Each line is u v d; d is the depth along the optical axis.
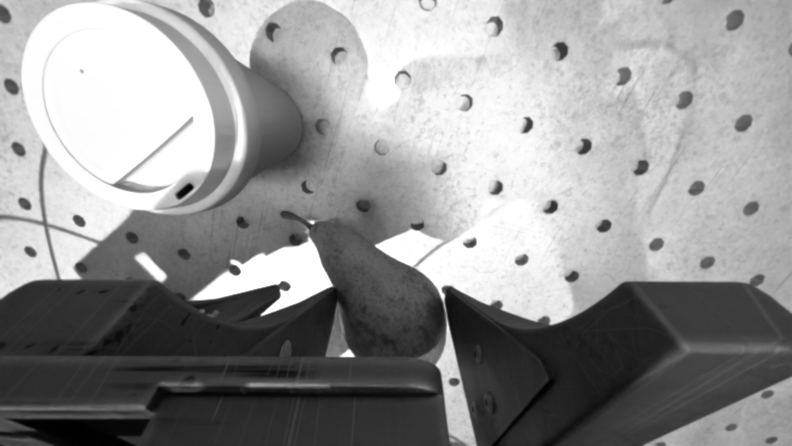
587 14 0.198
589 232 0.249
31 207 0.270
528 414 0.069
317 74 0.219
